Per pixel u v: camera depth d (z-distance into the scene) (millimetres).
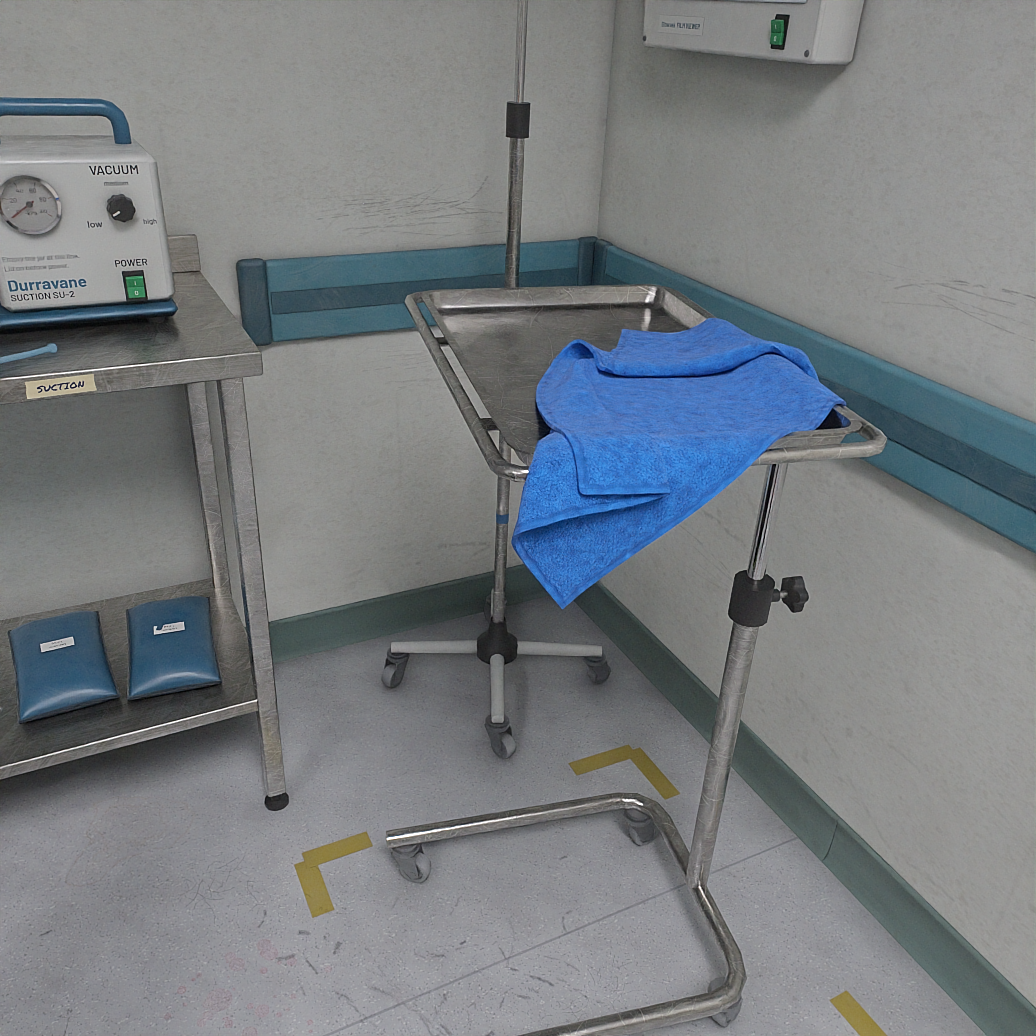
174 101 1493
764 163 1472
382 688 1988
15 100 1222
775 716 1703
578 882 1572
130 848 1595
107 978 1388
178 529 1823
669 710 1967
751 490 1645
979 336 1188
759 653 1711
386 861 1592
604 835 1663
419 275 1786
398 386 1897
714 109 1553
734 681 1257
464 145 1734
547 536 757
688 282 1666
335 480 1929
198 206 1577
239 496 1375
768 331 1500
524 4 1396
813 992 1417
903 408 1287
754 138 1482
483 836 1649
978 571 1254
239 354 1257
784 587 1224
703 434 788
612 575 2149
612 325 1137
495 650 1937
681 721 1938
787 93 1403
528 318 1148
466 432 2020
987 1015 1378
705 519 1784
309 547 1974
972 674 1294
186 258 1587
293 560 1971
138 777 1737
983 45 1115
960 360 1219
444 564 2157
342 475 1932
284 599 2005
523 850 1626
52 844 1596
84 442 1669
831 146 1346
